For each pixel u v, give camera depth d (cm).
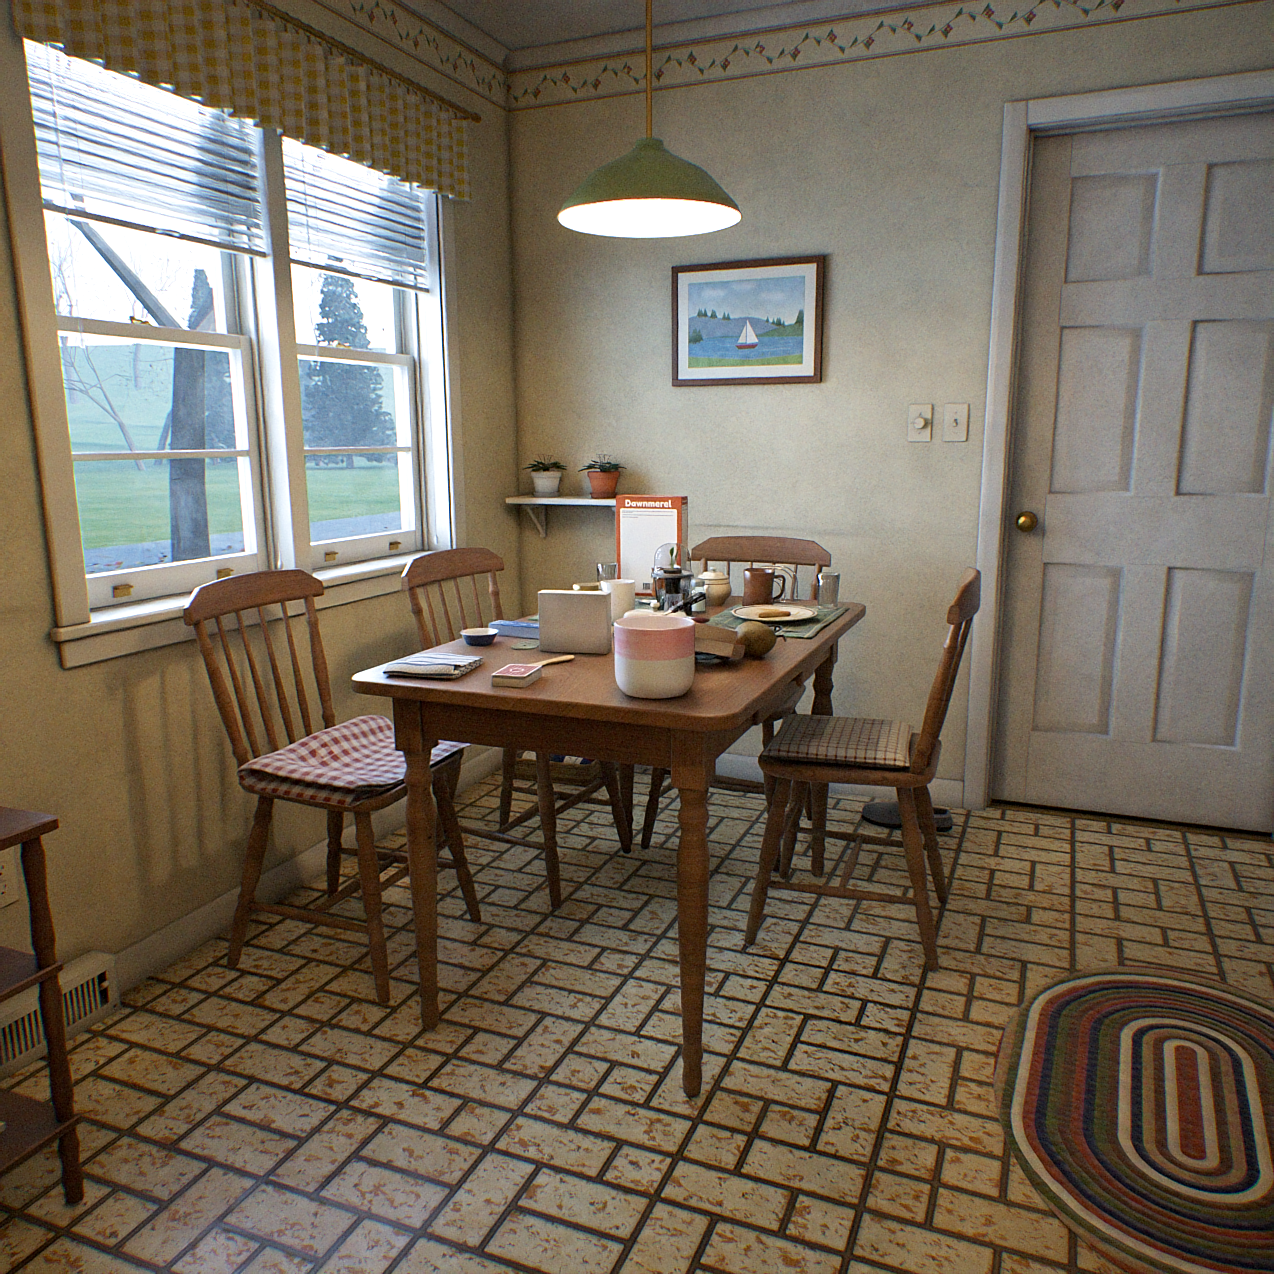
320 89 252.5
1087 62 283.0
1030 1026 209.3
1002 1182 167.1
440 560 281.9
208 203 239.9
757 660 204.3
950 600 323.0
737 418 338.8
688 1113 184.3
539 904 266.7
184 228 234.2
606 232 231.1
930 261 307.5
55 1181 169.1
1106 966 232.6
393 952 242.5
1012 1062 197.5
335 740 237.7
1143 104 278.9
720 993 223.7
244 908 233.4
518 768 361.6
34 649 202.2
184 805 240.0
